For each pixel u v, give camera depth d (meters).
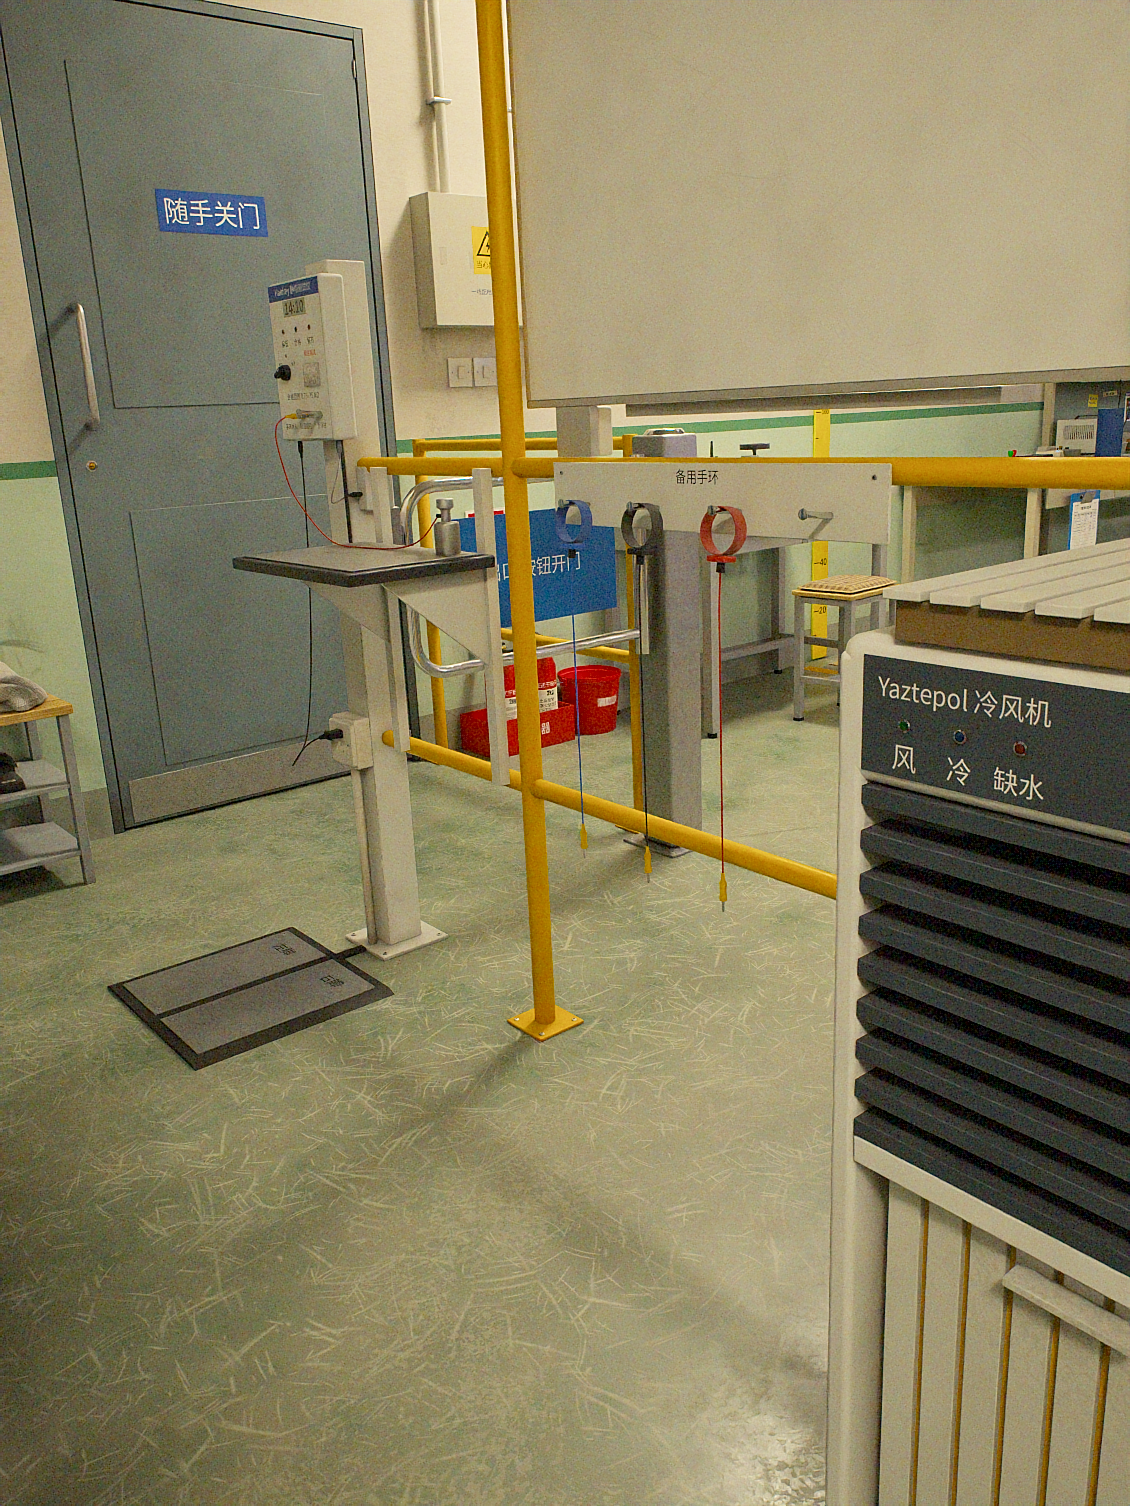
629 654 3.031
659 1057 2.038
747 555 4.689
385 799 2.422
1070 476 1.190
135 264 3.047
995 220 1.231
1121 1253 0.648
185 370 3.176
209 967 2.432
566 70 1.657
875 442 5.062
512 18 1.718
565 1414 1.322
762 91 1.417
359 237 3.421
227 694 3.422
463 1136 1.841
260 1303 1.511
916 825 0.729
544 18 1.669
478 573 1.952
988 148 1.221
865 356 1.384
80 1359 1.433
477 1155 1.792
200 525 3.280
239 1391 1.375
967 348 1.284
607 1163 1.758
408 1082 1.997
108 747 3.233
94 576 3.128
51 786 2.848
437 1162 1.779
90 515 3.093
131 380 3.094
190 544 3.272
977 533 5.671
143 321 3.085
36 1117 1.946
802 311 1.439
